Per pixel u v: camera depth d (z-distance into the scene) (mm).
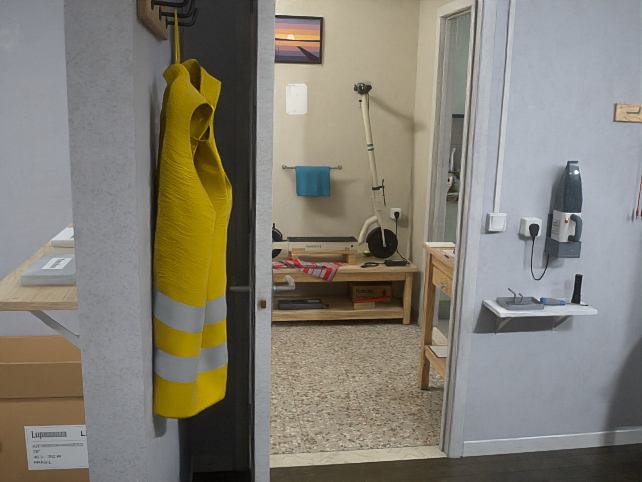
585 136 2527
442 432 2773
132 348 1051
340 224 4629
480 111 2428
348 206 4609
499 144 2472
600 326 2725
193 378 1216
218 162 1215
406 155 4591
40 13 2138
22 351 2331
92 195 989
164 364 1185
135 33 980
